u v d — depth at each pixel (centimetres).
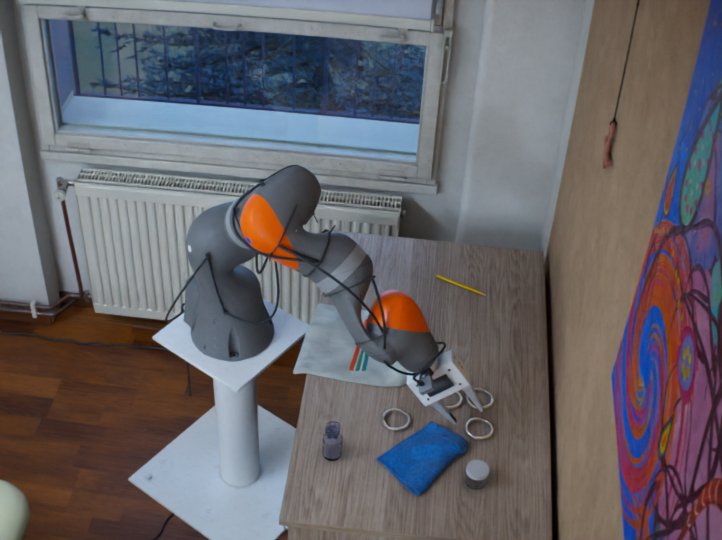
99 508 339.1
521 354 293.2
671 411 143.7
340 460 262.9
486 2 303.1
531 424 273.9
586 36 287.1
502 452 266.6
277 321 313.0
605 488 201.3
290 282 373.5
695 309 137.0
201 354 301.6
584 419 234.1
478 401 265.5
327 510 251.2
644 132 199.0
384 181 353.1
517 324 302.2
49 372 383.7
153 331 402.2
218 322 294.8
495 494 256.4
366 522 249.0
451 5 308.7
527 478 260.4
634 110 210.6
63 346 394.1
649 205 189.2
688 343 138.7
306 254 242.2
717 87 134.8
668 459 142.0
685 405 136.6
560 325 287.9
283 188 241.4
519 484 258.9
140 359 390.8
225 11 311.0
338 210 349.9
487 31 307.5
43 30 328.3
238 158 351.9
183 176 359.6
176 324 310.3
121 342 397.0
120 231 366.8
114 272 379.4
